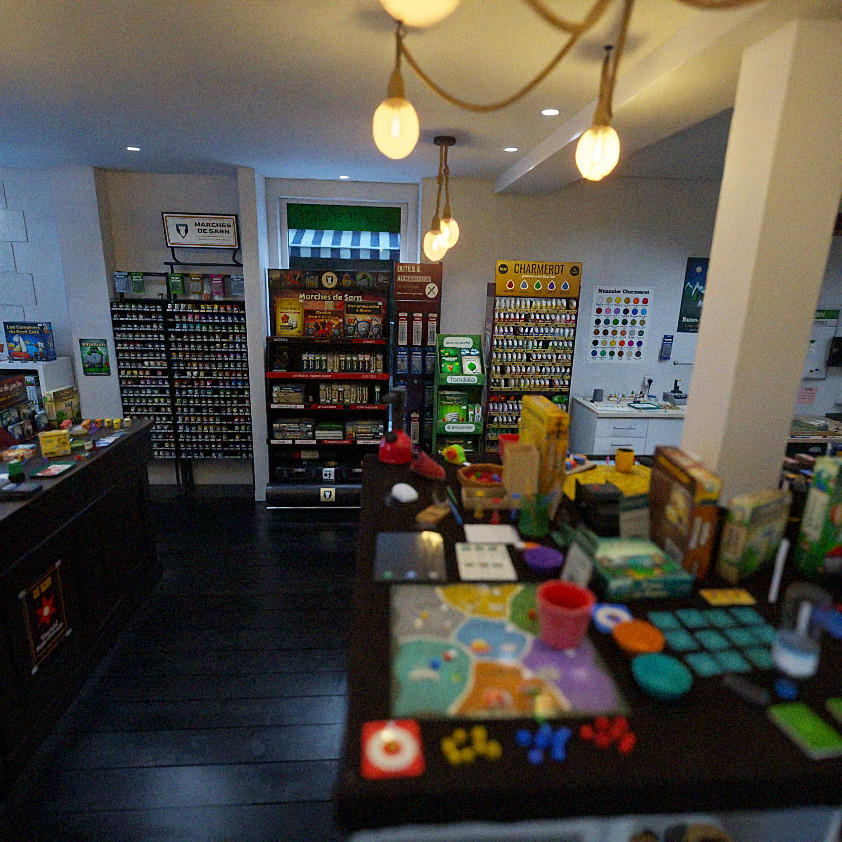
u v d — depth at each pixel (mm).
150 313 4359
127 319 4193
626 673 1004
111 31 1689
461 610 1177
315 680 2542
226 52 1826
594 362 4490
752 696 939
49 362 4149
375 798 761
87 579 2523
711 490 1263
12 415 2659
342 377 4233
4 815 1880
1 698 1949
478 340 3983
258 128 2781
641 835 1048
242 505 4423
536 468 1667
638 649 1020
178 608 3053
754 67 1416
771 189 1366
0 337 4393
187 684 2496
